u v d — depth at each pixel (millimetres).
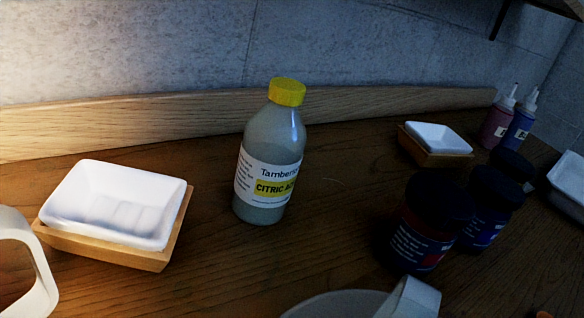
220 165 422
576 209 505
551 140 1377
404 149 579
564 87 1292
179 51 390
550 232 467
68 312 215
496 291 335
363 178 475
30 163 333
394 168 521
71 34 306
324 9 470
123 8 322
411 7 567
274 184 315
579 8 601
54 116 328
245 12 407
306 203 399
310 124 578
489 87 986
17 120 304
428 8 594
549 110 1367
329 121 600
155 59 379
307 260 325
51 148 345
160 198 307
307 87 532
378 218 406
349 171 482
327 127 586
